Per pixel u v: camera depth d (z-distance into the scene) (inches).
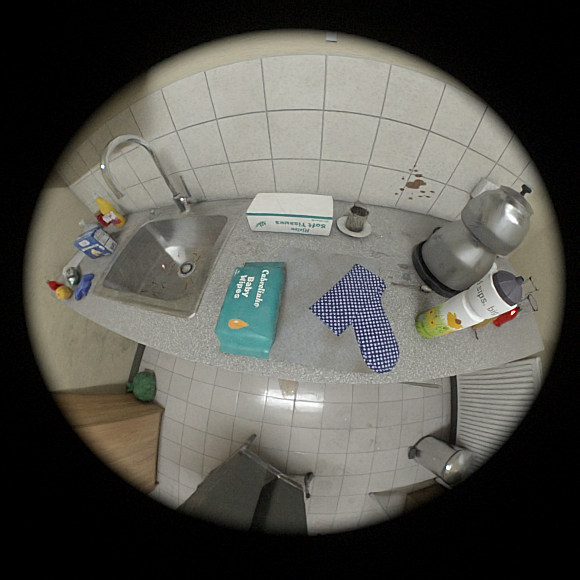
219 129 12.75
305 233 17.02
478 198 7.30
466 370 8.93
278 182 19.22
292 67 6.91
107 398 22.68
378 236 16.97
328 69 6.82
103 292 13.89
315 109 10.71
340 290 13.00
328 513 16.55
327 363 10.37
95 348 24.75
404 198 18.34
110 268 16.14
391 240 16.65
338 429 31.51
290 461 27.05
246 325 9.85
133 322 12.08
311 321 12.02
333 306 12.41
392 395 35.03
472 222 7.97
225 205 21.04
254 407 35.21
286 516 10.14
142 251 21.63
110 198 19.67
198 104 9.64
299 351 10.88
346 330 11.55
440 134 9.59
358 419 32.54
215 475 17.51
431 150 11.57
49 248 13.39
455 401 29.29
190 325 12.09
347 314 11.89
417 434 27.64
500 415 13.02
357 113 10.46
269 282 11.47
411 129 10.34
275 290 11.25
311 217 14.90
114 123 8.37
